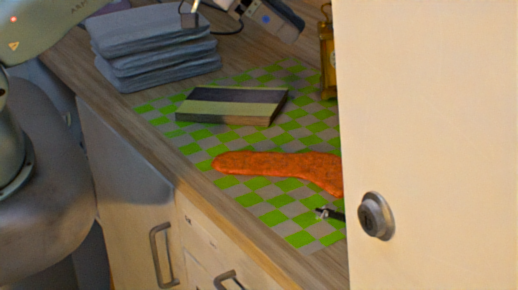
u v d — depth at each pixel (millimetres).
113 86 1678
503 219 596
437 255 678
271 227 1213
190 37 1634
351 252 797
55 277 2393
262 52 1754
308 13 1919
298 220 1220
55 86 2171
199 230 1326
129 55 1624
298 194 1277
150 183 1494
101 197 1810
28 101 1350
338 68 720
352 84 709
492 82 564
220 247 1298
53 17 999
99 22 1681
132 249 1724
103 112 1610
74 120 2227
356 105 714
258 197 1281
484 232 618
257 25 1885
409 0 612
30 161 1130
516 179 572
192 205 1348
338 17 697
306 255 1149
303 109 1517
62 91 2184
